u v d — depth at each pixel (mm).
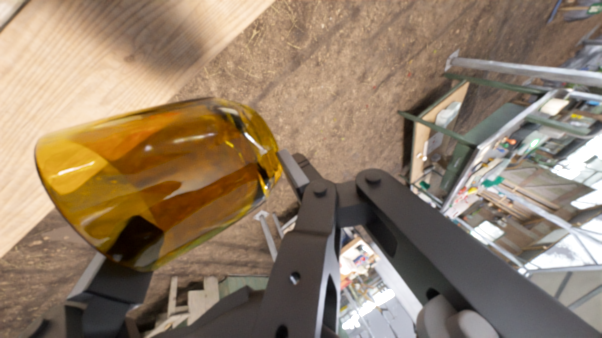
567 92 1222
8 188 293
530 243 4888
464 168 1565
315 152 1704
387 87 1599
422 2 1234
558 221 1956
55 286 1340
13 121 250
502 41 1952
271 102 1194
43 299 1365
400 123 2062
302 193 67
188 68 300
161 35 263
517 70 1388
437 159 2466
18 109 246
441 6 1322
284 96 1209
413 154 2196
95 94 270
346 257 1525
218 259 2136
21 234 344
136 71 275
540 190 5116
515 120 1272
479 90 2431
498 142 1332
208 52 299
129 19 240
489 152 1468
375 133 1963
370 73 1416
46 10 209
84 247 1245
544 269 2639
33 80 236
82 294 55
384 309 2193
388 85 1589
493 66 1496
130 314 2027
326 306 53
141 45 260
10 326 1384
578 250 31119
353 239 1439
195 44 286
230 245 2065
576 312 1916
